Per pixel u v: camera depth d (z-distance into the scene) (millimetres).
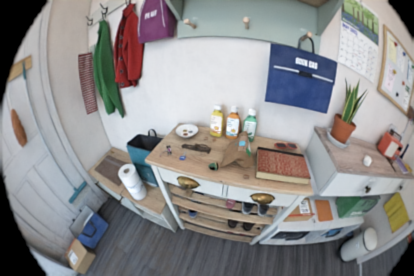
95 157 924
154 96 695
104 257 541
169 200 674
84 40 482
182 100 672
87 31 460
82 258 354
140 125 846
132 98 737
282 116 591
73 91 576
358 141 473
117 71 534
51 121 420
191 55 532
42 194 289
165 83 637
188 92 640
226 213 655
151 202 724
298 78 405
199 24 428
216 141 618
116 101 699
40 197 261
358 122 460
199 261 751
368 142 476
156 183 749
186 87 627
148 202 720
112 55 584
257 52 466
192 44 502
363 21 166
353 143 452
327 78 361
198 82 601
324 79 368
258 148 540
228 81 568
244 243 897
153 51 546
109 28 470
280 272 627
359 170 299
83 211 657
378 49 200
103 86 609
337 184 359
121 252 655
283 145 588
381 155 367
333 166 369
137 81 662
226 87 585
